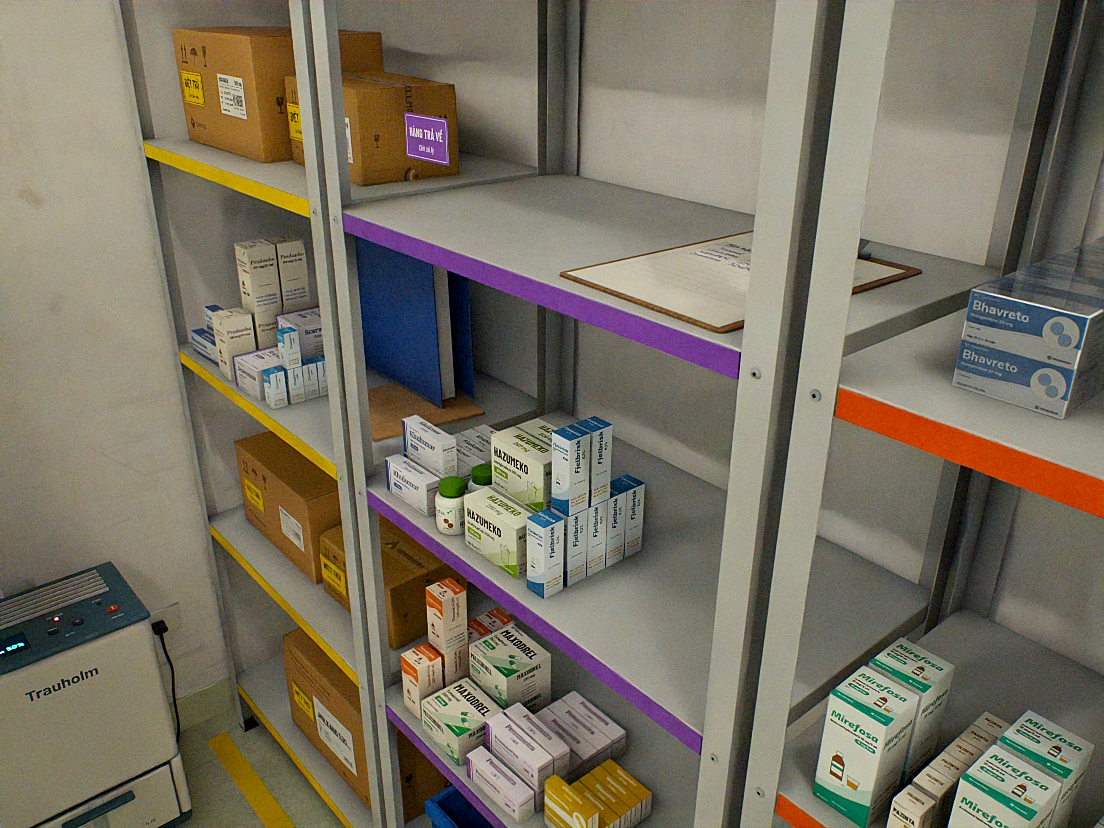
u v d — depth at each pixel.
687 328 0.816
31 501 1.935
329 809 2.140
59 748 1.799
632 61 1.339
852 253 0.662
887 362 0.747
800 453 0.747
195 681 2.344
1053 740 0.773
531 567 1.153
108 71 1.768
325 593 1.863
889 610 1.138
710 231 1.142
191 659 2.316
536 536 1.126
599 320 0.891
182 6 1.816
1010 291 0.668
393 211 1.226
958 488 1.083
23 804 1.787
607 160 1.431
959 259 1.048
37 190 1.755
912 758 0.864
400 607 1.675
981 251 1.026
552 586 1.156
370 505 1.405
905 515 1.194
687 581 1.190
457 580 1.756
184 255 1.978
